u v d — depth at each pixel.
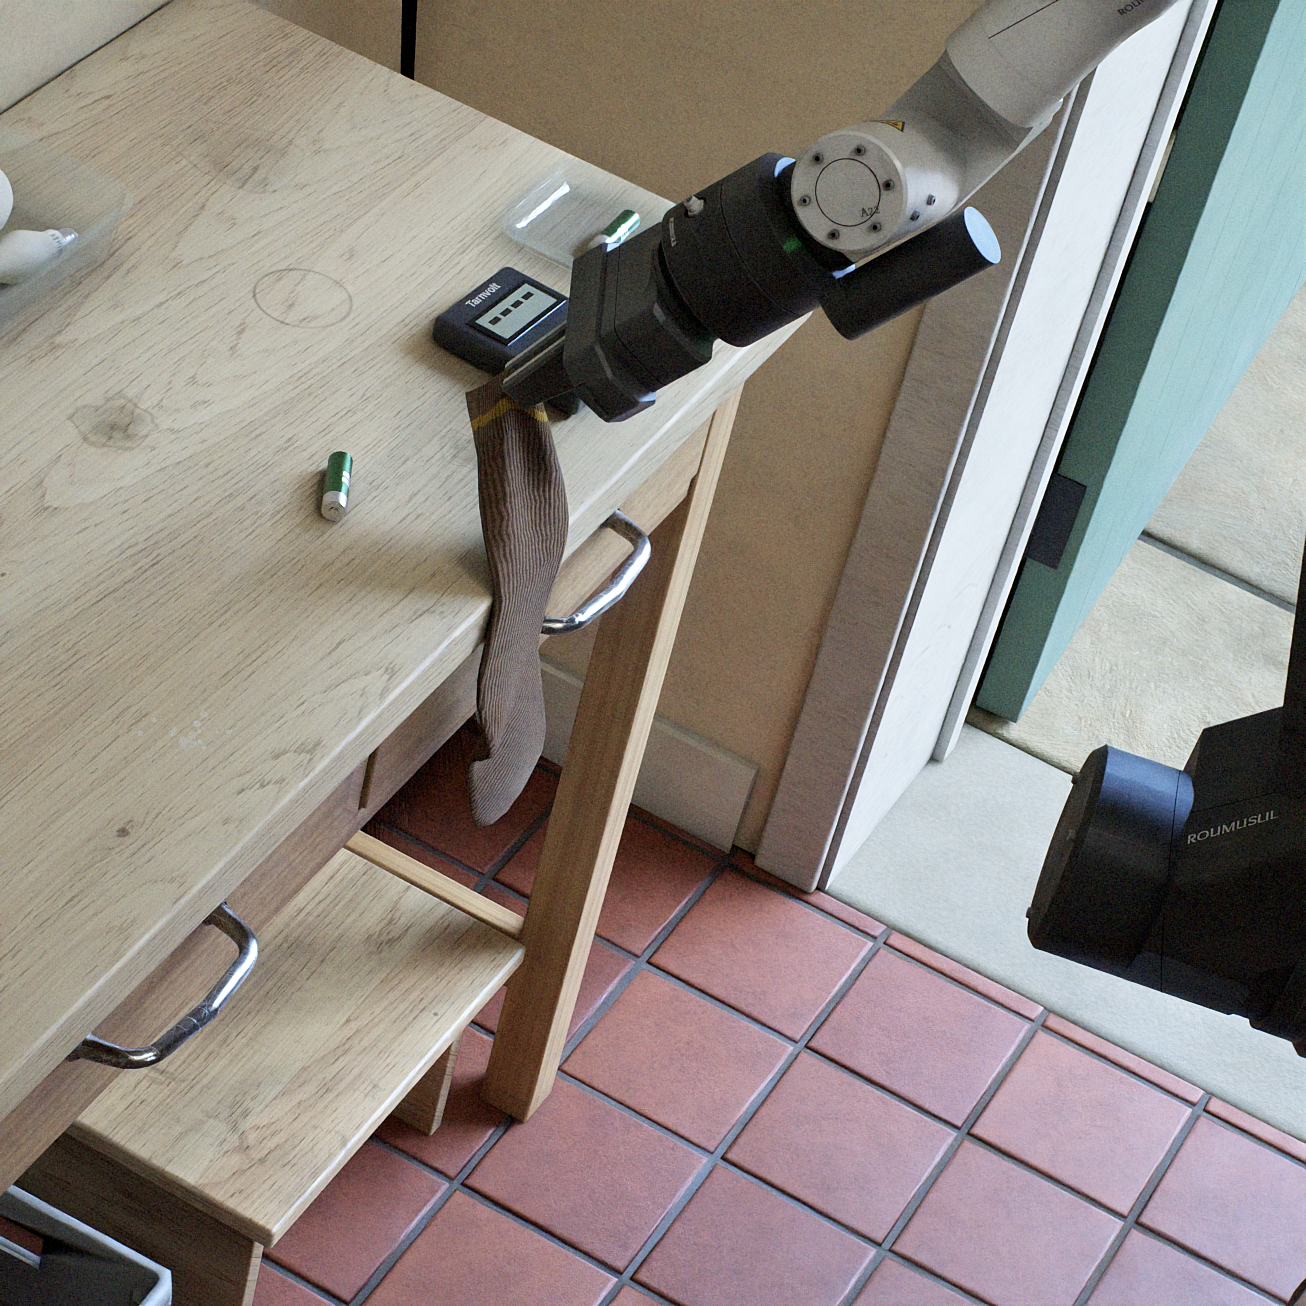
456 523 2.127
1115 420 3.165
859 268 1.946
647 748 3.188
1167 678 3.515
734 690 3.120
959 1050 3.082
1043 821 3.323
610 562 2.391
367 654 2.025
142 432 2.134
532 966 2.818
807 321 2.870
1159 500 3.691
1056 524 3.252
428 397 2.212
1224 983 1.811
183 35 2.461
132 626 2.005
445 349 2.252
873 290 1.934
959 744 3.382
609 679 2.613
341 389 2.201
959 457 2.869
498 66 2.883
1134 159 2.897
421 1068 2.673
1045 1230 2.948
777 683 3.091
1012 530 3.172
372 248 2.318
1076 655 3.514
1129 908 1.806
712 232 1.938
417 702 2.046
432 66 2.916
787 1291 2.848
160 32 2.459
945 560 2.978
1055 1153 3.014
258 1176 2.562
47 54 2.375
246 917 2.052
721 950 3.117
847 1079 3.031
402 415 2.194
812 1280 2.861
